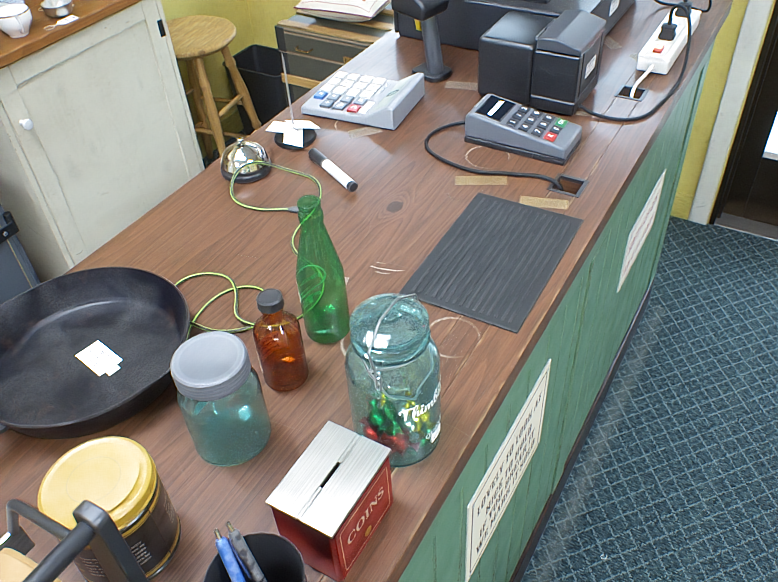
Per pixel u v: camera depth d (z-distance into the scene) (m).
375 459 0.669
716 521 1.720
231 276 1.015
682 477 1.813
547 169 1.173
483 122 1.204
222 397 0.708
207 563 0.697
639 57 1.395
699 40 1.500
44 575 0.438
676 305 2.268
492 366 0.865
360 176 1.187
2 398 0.861
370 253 1.036
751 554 1.655
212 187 1.186
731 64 2.190
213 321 0.949
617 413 1.970
